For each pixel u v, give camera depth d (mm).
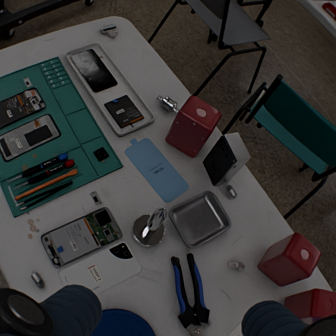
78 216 660
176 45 2076
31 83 770
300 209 1750
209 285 667
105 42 903
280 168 1840
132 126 786
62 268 602
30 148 691
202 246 704
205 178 785
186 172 778
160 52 2005
